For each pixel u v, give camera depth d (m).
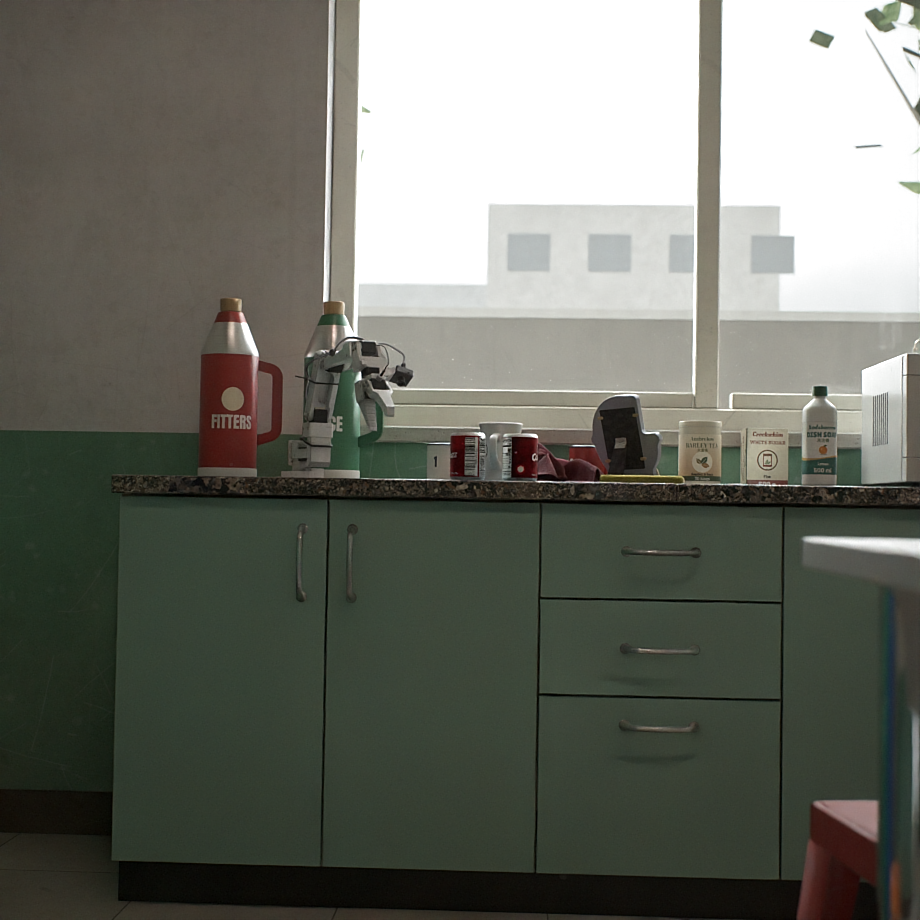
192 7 3.217
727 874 2.533
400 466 3.158
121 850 2.584
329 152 3.244
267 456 3.173
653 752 2.546
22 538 3.192
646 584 2.557
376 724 2.571
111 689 3.171
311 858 2.568
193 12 3.217
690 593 2.552
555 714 2.556
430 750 2.564
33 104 3.227
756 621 2.545
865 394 3.029
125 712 2.592
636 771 2.546
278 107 3.200
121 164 3.213
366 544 2.582
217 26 3.213
